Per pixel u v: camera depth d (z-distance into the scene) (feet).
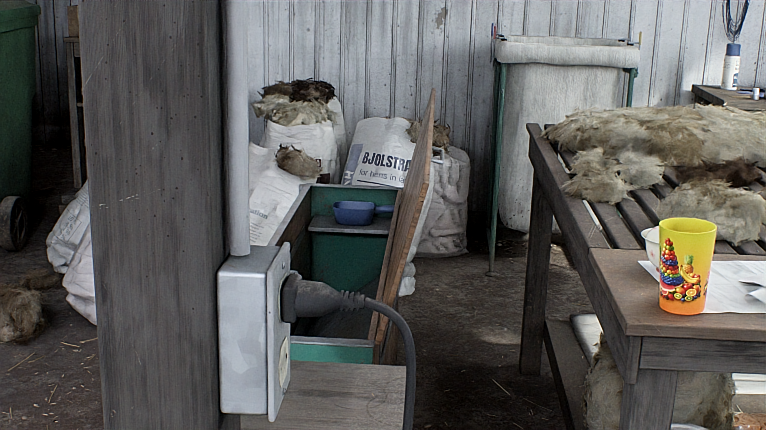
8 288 10.368
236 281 2.166
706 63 13.534
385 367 3.194
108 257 2.135
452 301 11.814
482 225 14.466
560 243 14.408
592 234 5.516
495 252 13.867
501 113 12.203
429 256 13.440
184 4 1.963
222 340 2.211
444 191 13.025
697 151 7.513
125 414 2.246
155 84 2.015
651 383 4.370
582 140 7.722
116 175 2.078
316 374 3.124
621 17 13.453
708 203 5.463
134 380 2.218
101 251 2.132
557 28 13.559
